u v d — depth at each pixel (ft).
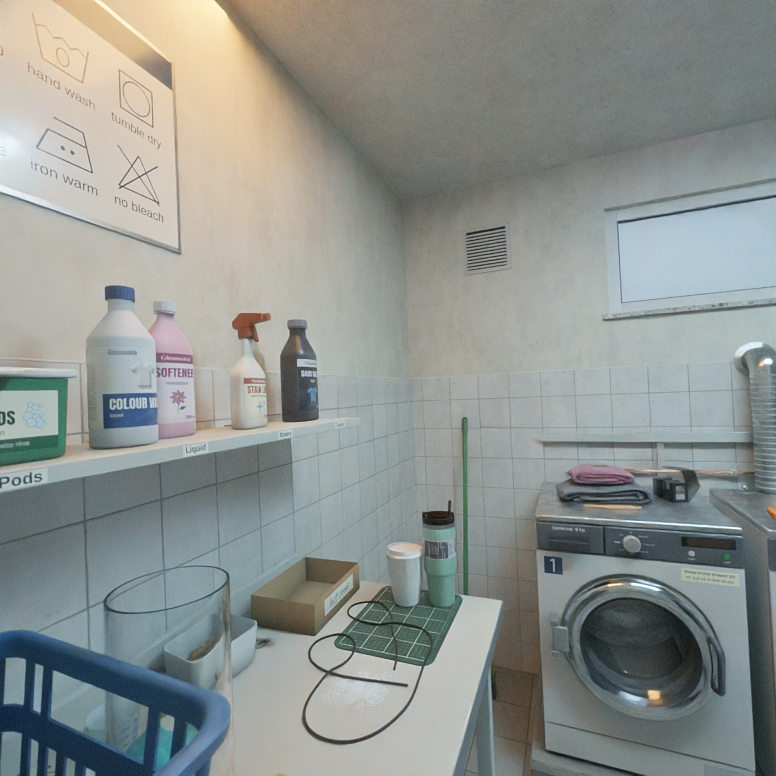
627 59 4.652
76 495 2.418
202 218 3.399
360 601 3.559
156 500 2.891
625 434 6.360
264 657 2.845
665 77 4.951
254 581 3.576
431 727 2.190
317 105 5.155
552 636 4.950
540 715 5.579
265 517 3.903
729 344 5.988
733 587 4.297
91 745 1.416
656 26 4.236
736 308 5.956
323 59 4.475
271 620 3.193
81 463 1.680
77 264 2.500
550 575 4.956
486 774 3.330
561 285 6.820
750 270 6.068
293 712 2.336
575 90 5.106
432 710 2.307
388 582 6.425
